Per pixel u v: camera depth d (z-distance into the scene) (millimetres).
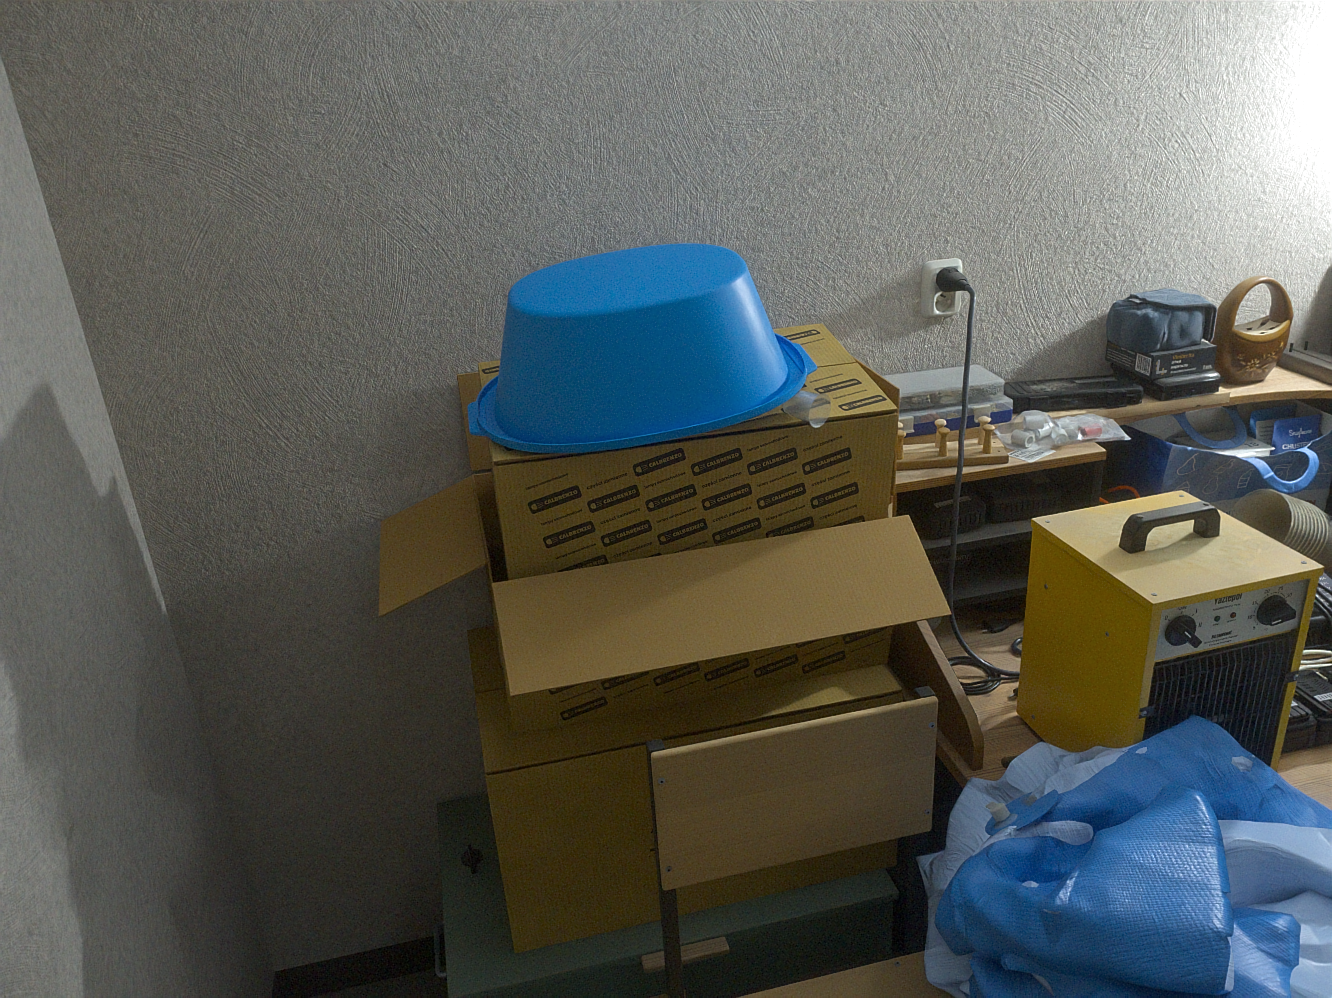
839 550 1522
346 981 2199
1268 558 1385
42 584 1300
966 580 1907
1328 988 1071
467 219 1661
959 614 1974
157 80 1489
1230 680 1550
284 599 1837
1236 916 1166
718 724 1622
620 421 1384
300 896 2089
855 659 1721
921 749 1463
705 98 1673
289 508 1776
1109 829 1206
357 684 1935
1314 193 2002
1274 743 1488
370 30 1527
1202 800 1205
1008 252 1901
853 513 1576
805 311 1854
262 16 1489
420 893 2155
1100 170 1880
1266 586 1342
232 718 1903
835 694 1675
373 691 1948
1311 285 2082
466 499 1728
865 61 1709
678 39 1629
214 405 1682
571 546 1498
